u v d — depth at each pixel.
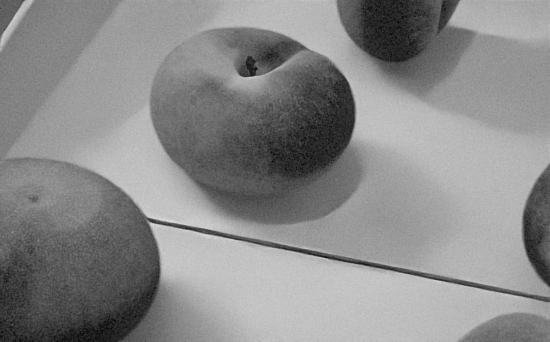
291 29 0.461
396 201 0.373
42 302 0.281
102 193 0.306
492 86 0.434
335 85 0.360
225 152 0.345
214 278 0.338
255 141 0.342
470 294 0.338
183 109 0.354
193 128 0.350
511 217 0.369
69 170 0.313
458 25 0.471
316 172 0.356
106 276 0.289
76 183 0.308
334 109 0.354
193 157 0.352
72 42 0.429
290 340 0.318
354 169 0.386
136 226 0.304
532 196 0.336
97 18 0.450
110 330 0.293
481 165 0.391
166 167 0.381
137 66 0.432
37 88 0.402
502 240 0.359
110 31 0.452
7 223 0.289
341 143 0.358
